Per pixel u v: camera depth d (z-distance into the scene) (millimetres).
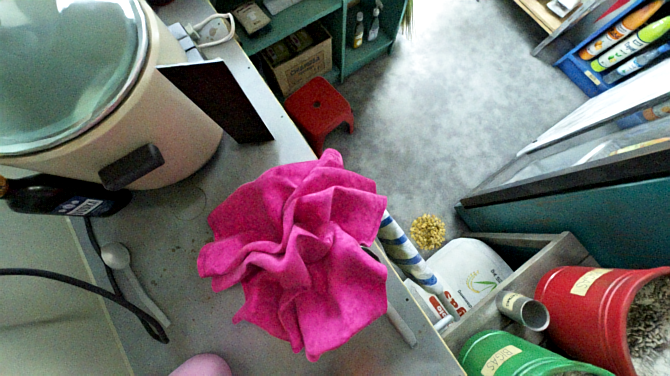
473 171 1152
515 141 1190
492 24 1356
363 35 1210
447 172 1149
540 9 1188
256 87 385
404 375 294
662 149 376
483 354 465
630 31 1010
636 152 419
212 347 299
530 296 559
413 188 1129
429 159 1164
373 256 306
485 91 1255
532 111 1230
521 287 563
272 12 782
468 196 940
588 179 497
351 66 1185
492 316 548
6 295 236
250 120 298
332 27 976
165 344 299
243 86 385
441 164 1158
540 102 1243
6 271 156
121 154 218
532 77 1278
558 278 522
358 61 1184
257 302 267
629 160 418
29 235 284
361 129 1197
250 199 306
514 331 541
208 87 227
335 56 1115
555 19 1174
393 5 1062
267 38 767
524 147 1183
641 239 475
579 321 437
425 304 812
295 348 268
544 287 535
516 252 860
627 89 889
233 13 746
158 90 213
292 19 786
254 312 262
